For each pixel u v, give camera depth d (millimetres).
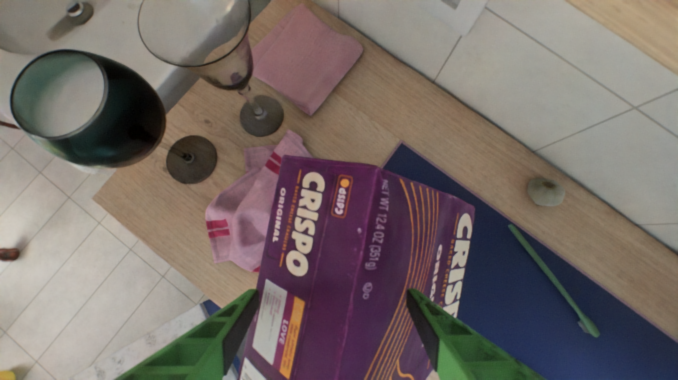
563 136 372
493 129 432
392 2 366
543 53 295
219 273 387
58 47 435
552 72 307
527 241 403
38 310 1154
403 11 367
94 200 398
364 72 441
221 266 389
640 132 298
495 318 385
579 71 287
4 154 1254
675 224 371
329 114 428
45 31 585
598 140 341
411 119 431
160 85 432
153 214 397
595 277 400
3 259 1117
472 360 96
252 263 378
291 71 426
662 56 80
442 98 438
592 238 409
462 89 420
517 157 426
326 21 454
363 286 110
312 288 118
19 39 564
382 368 131
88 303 1164
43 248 1194
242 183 400
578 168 403
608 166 364
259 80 434
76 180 1245
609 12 80
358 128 426
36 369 1117
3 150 1257
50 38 582
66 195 1233
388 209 112
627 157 334
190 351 90
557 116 351
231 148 416
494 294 390
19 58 430
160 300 1175
